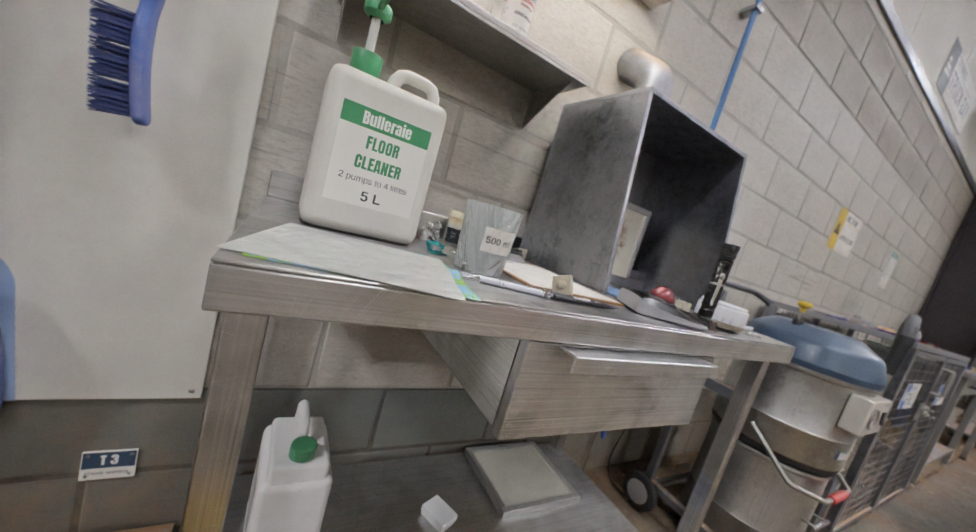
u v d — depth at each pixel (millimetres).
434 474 1064
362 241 532
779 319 1314
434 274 443
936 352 1690
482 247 545
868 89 1948
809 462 1168
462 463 1146
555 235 955
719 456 904
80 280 673
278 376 895
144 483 818
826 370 1137
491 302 403
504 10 820
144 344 743
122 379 741
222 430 336
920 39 2086
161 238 713
